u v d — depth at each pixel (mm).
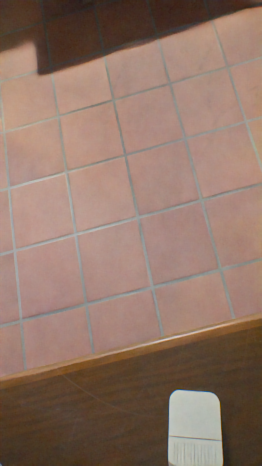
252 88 1473
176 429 385
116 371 431
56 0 1759
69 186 1456
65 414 424
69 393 431
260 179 1356
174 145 1445
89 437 414
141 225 1367
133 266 1325
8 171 1515
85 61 1627
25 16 1756
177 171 1411
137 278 1310
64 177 1471
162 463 397
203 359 421
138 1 1687
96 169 1461
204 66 1534
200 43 1571
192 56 1557
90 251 1364
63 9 1736
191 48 1570
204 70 1529
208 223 1334
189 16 1622
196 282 1278
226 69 1515
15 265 1389
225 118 1450
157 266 1313
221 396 408
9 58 1693
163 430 406
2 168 1523
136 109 1518
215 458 365
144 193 1403
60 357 1266
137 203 1395
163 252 1325
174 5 1651
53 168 1490
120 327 1268
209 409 393
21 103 1608
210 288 1265
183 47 1577
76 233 1393
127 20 1663
